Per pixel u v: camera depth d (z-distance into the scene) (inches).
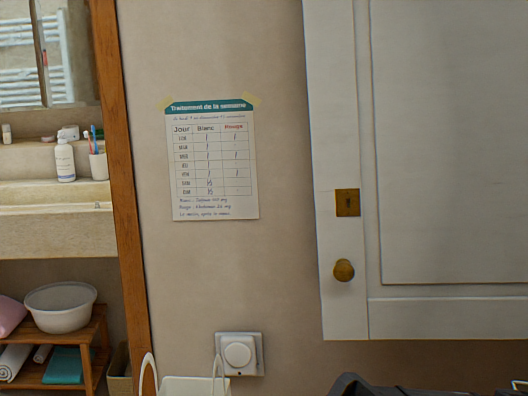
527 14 50.11
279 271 65.91
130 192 67.06
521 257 53.45
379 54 52.46
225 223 65.95
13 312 142.32
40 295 144.25
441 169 53.26
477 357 64.09
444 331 55.53
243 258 66.30
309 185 63.82
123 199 67.33
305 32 53.02
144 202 67.00
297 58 61.83
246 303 67.11
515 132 51.79
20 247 130.66
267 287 66.42
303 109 62.59
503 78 51.22
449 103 52.23
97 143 140.82
